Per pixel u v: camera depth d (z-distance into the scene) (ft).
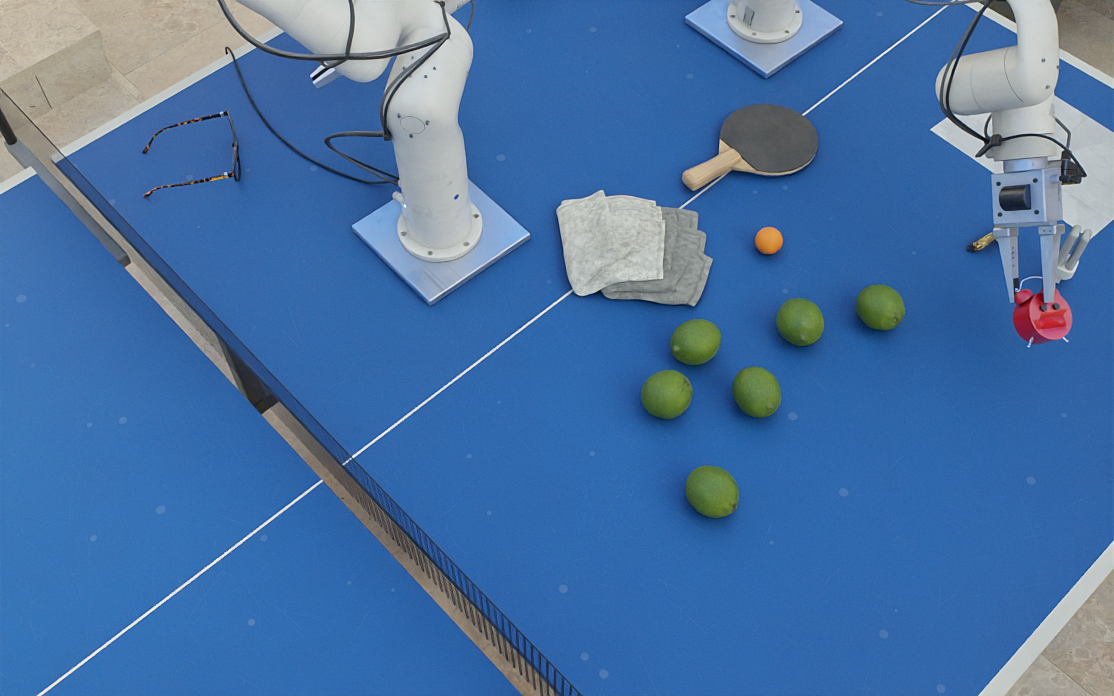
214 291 5.555
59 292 5.567
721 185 5.882
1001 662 4.481
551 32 6.549
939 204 5.787
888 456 4.994
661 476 4.958
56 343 5.399
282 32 6.584
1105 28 10.172
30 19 9.725
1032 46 4.505
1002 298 5.456
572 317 5.435
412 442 5.071
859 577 4.686
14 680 4.504
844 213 5.765
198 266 5.643
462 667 4.504
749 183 5.887
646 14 6.621
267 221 5.797
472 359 5.311
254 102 6.273
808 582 4.677
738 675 4.469
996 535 4.779
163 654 4.553
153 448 5.076
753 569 4.713
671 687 4.447
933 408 5.125
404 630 4.592
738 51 6.368
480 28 6.577
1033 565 4.702
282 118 6.201
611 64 6.394
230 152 6.067
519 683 6.996
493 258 5.587
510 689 4.453
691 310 5.446
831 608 4.614
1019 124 4.838
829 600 4.633
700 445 5.039
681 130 6.103
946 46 6.431
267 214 5.823
